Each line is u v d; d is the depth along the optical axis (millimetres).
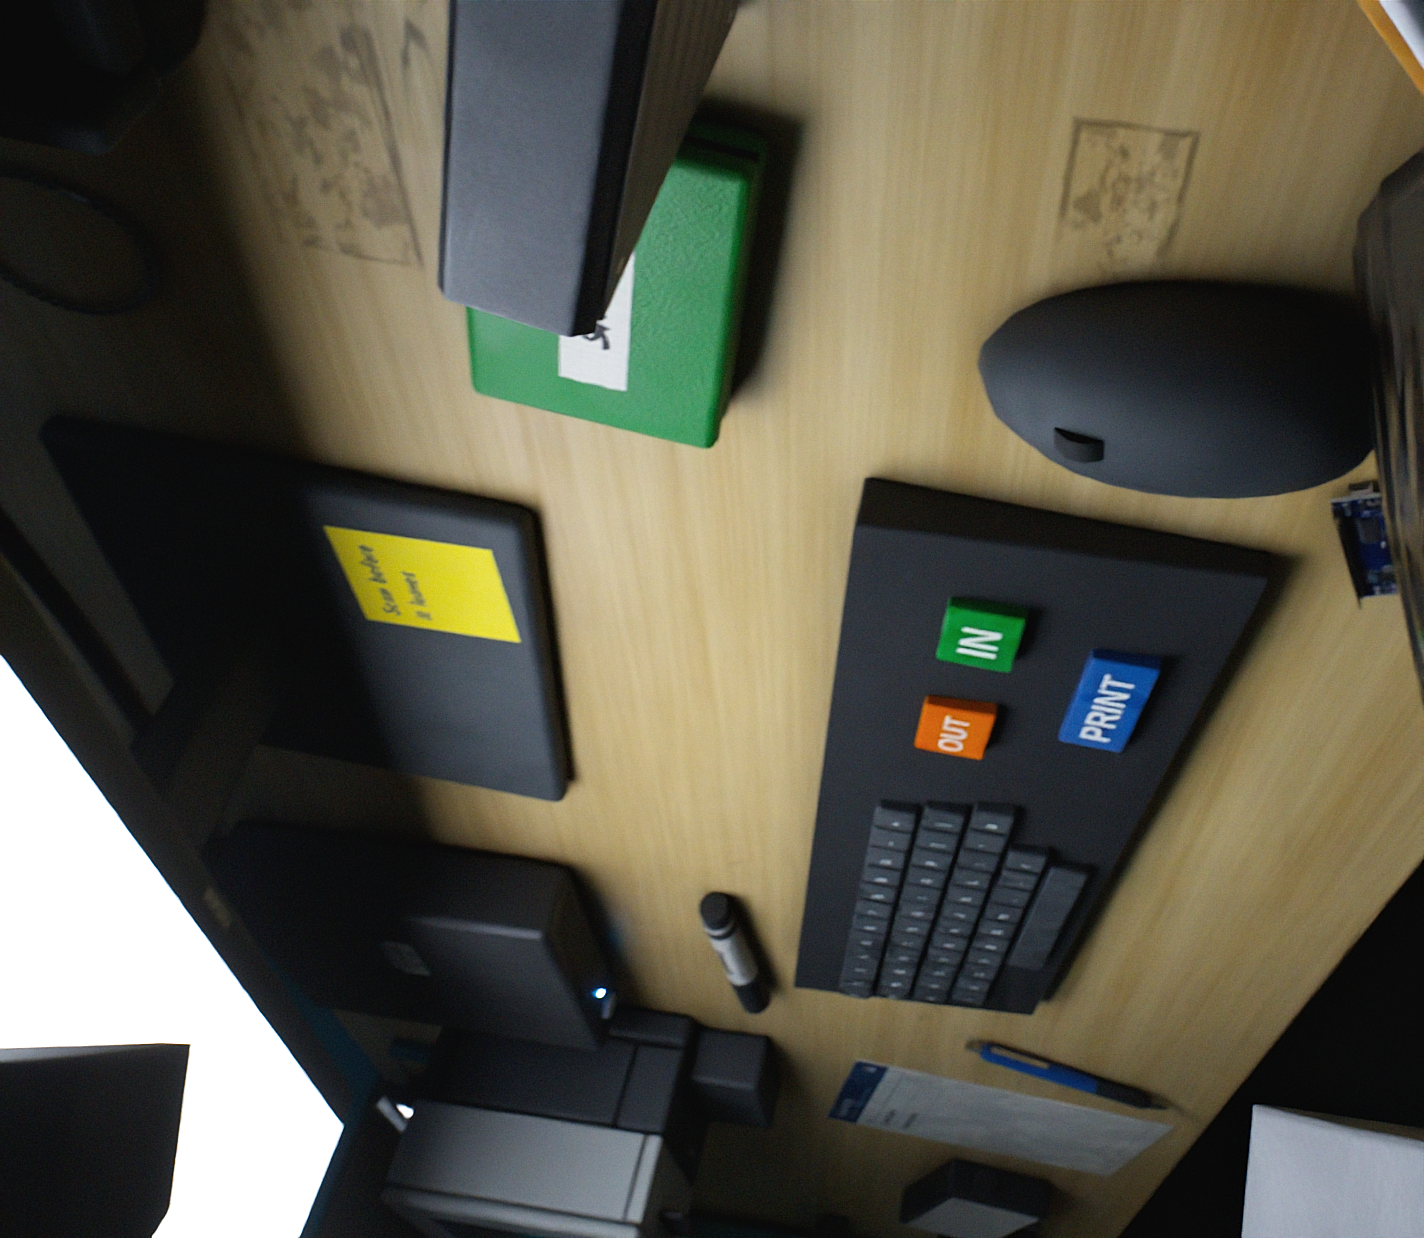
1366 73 306
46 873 371
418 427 454
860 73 326
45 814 365
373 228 388
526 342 384
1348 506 406
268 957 1713
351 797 691
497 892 698
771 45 324
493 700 565
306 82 352
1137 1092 847
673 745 598
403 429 456
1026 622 459
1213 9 300
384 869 705
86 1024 408
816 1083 942
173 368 449
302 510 479
